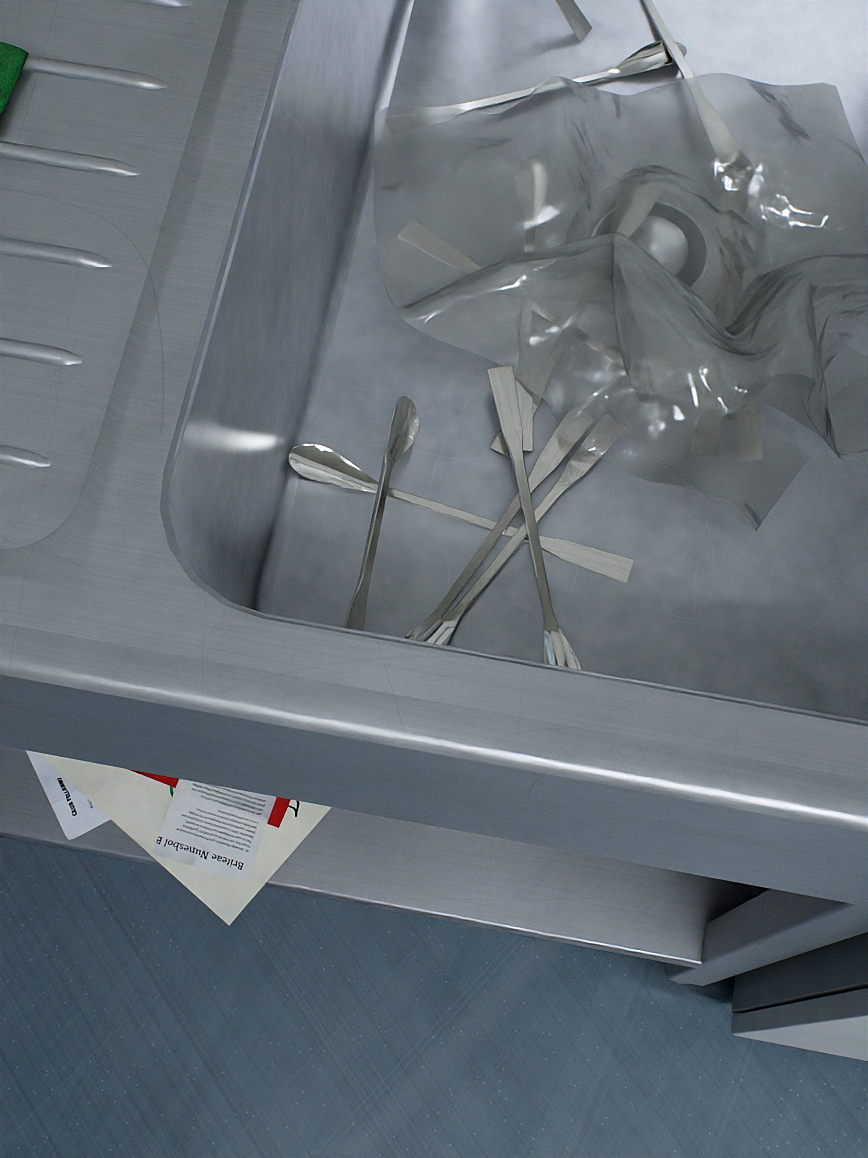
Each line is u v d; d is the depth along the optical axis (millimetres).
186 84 577
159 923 1328
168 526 503
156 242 550
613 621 661
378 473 687
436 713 476
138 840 1156
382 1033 1294
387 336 714
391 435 676
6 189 559
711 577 669
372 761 505
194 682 479
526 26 785
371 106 751
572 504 682
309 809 1166
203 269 539
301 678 481
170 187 560
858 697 648
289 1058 1286
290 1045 1290
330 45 645
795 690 649
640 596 665
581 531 677
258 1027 1295
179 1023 1296
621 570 669
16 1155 1255
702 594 666
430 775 510
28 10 590
